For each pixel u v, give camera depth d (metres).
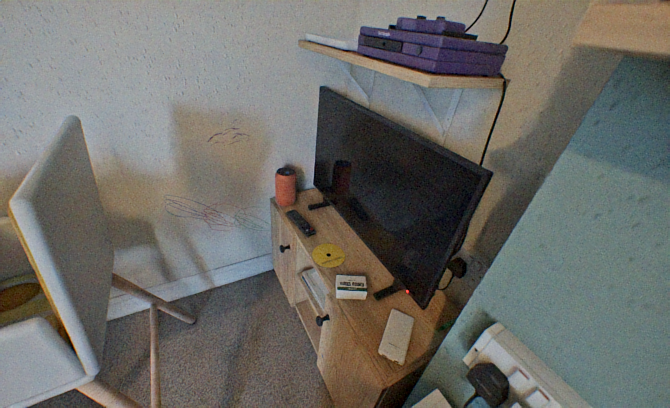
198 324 1.185
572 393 0.314
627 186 0.244
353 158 0.881
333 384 0.915
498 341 0.359
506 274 0.362
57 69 0.691
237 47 0.856
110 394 0.572
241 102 0.951
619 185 0.248
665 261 0.232
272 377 1.044
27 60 0.658
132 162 0.887
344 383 0.816
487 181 0.502
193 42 0.795
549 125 0.534
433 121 0.702
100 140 0.814
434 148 0.585
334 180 1.032
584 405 0.305
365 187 0.853
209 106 0.908
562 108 0.510
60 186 0.423
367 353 0.671
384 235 0.814
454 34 0.505
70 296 0.419
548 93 0.525
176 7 0.737
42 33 0.647
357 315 0.753
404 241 0.737
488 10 0.590
